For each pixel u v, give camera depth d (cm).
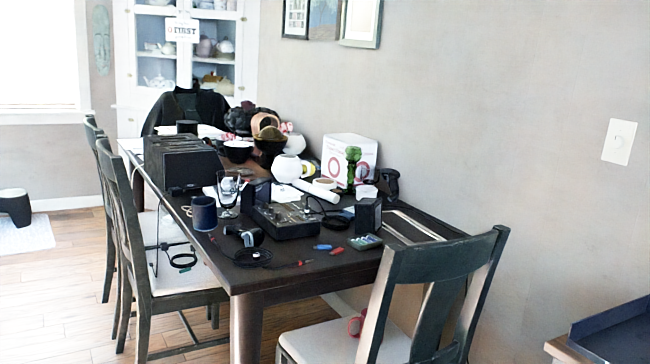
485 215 171.6
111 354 215.0
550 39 144.6
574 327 106.4
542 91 148.4
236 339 139.9
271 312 258.1
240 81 335.7
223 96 329.5
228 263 138.9
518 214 159.6
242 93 337.5
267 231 160.9
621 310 116.1
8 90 334.5
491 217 169.4
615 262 133.4
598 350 105.6
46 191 363.6
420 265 110.9
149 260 201.6
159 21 368.4
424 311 120.4
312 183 220.5
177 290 183.5
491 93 165.0
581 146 139.2
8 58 329.5
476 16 167.7
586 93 136.6
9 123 337.8
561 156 144.8
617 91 129.2
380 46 214.5
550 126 147.1
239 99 339.4
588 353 102.8
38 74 341.1
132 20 348.5
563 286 147.7
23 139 346.3
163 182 190.5
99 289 265.9
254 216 169.6
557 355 105.9
